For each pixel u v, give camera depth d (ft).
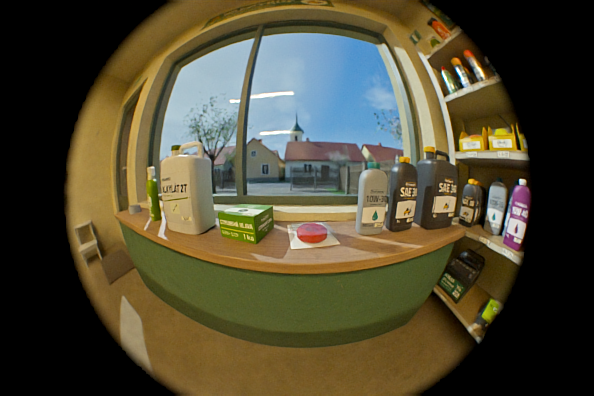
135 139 1.541
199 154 1.101
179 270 1.031
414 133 1.798
